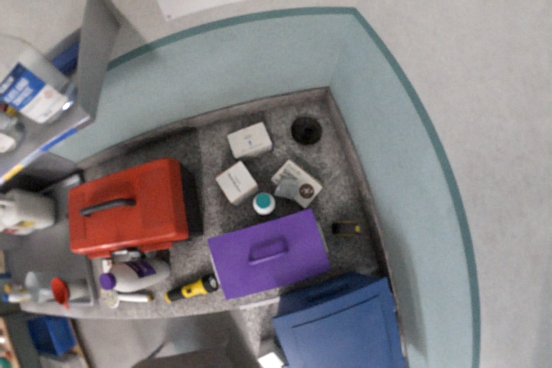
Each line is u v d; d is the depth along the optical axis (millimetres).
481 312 203
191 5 262
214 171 618
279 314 382
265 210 481
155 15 252
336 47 466
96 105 190
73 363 804
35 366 556
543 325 88
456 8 146
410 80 291
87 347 1084
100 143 526
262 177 618
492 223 193
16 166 158
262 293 541
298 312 367
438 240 315
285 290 546
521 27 82
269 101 625
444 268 302
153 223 403
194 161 623
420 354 376
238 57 431
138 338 1191
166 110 525
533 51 82
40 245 508
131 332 1198
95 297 482
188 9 268
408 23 236
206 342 1237
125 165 613
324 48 464
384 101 386
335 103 619
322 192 614
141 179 425
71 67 191
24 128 172
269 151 637
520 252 145
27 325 713
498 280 178
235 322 1291
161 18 264
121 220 402
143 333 1209
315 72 556
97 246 383
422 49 236
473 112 192
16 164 158
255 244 469
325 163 635
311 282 553
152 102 471
